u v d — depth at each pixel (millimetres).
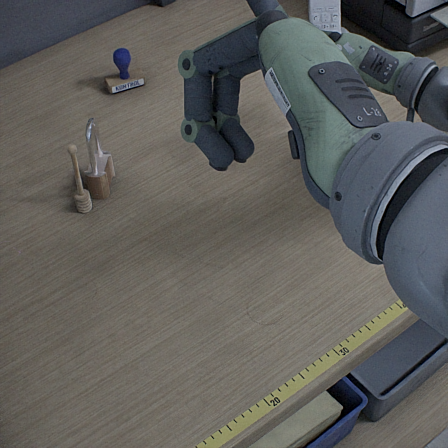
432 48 1235
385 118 365
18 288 934
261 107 1144
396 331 896
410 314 895
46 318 903
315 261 951
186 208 1014
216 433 801
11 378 850
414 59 907
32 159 1084
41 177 1059
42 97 1175
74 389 840
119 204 1022
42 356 869
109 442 797
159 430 805
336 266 945
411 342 1707
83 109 1153
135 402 828
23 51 1250
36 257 965
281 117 1128
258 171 1056
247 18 1300
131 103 1158
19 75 1214
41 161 1081
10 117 1146
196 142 438
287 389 834
